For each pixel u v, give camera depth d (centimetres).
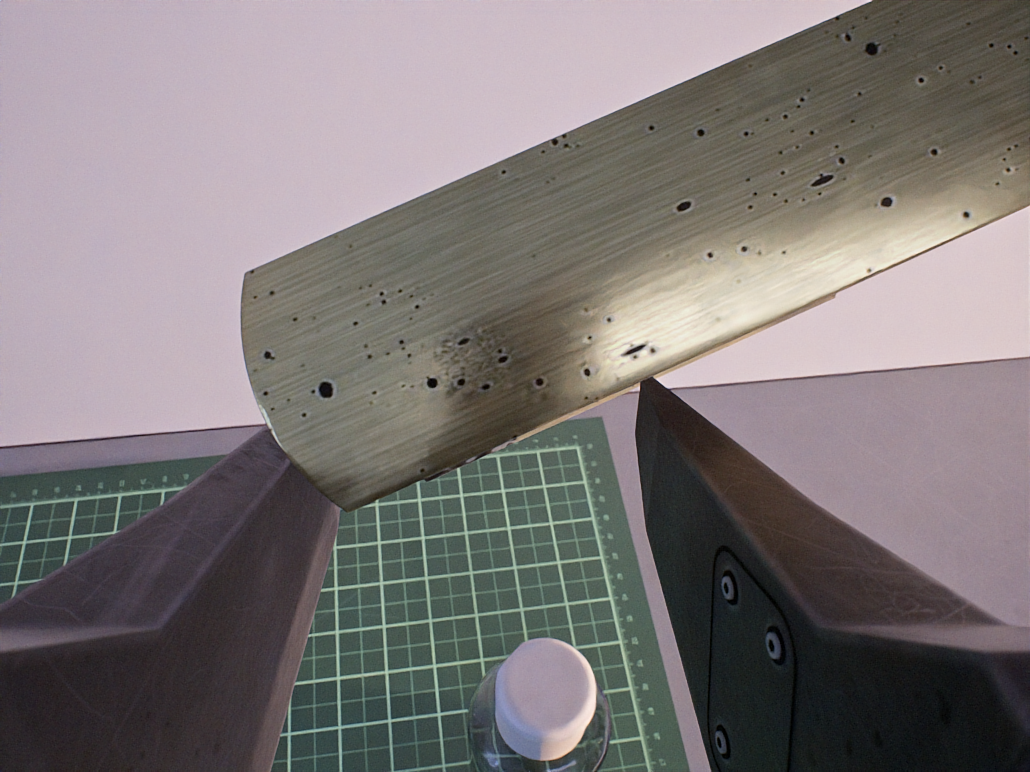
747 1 36.8
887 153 10.0
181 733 7.7
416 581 49.6
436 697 45.7
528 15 36.1
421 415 9.7
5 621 7.3
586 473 54.3
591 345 9.7
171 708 7.5
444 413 9.7
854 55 10.0
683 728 45.3
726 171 9.9
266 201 42.0
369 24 35.5
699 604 10.1
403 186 42.4
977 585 50.6
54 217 41.1
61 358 48.9
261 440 10.5
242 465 9.9
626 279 9.8
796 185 9.9
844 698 6.9
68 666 5.9
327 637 47.5
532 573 50.1
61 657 5.8
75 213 41.1
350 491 9.6
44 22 33.7
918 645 5.9
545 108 39.8
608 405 57.8
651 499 11.7
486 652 47.2
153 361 50.1
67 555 50.0
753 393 58.7
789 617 7.8
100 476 53.2
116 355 49.3
